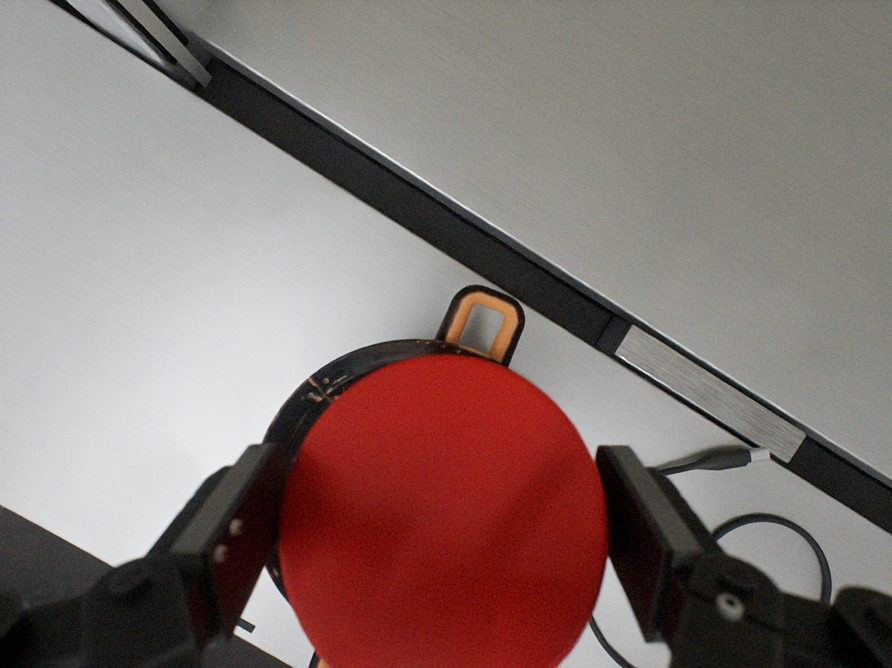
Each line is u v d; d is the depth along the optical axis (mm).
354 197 296
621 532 101
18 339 295
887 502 348
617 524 103
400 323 301
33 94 287
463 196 298
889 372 312
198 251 295
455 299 238
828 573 314
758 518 310
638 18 295
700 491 313
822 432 313
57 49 286
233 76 319
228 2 288
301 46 290
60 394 297
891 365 312
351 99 293
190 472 302
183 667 55
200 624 80
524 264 331
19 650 66
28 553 1101
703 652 58
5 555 1100
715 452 307
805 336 309
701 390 311
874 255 308
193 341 298
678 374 310
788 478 314
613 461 106
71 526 302
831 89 301
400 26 291
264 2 288
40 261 293
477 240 329
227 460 302
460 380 113
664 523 87
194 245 295
